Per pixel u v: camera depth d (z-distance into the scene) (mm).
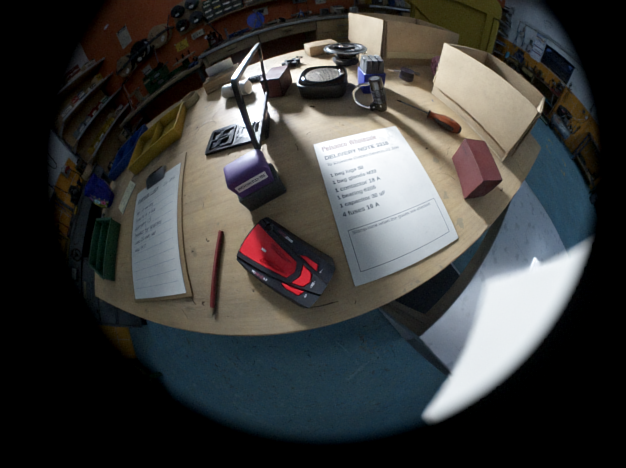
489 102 196
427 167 229
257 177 180
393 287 147
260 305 145
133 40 665
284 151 272
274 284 144
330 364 497
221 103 407
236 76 146
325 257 161
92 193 159
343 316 135
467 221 172
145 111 1480
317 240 190
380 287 150
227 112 370
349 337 607
